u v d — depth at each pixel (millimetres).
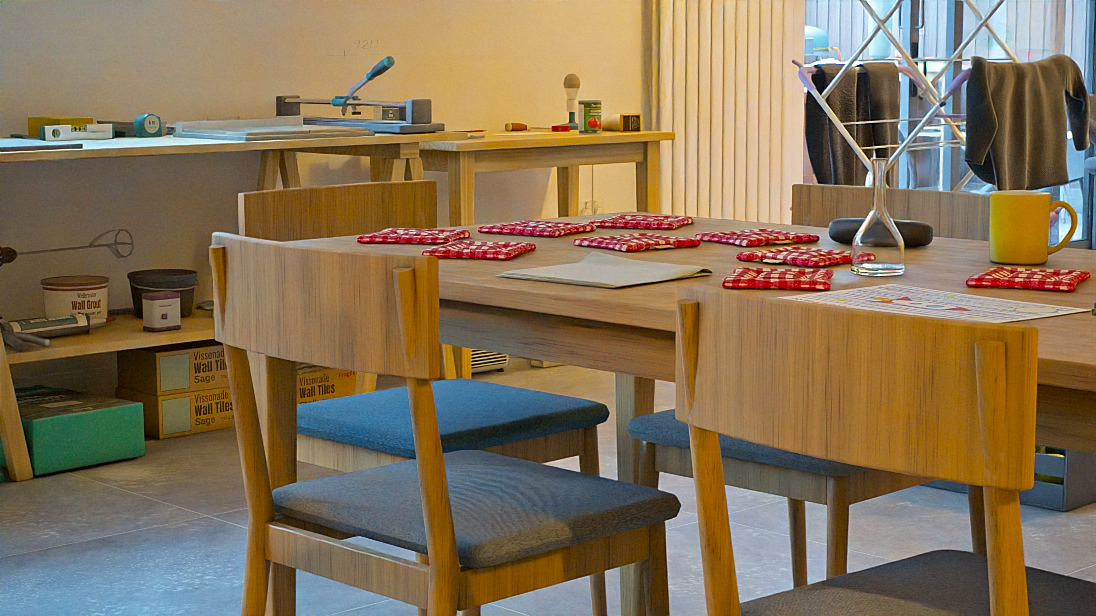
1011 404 1668
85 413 4787
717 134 7217
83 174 5504
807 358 1810
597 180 6936
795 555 3430
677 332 1980
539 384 5991
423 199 3481
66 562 3940
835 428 1792
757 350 1864
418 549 2395
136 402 4914
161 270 5456
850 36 13128
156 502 4456
